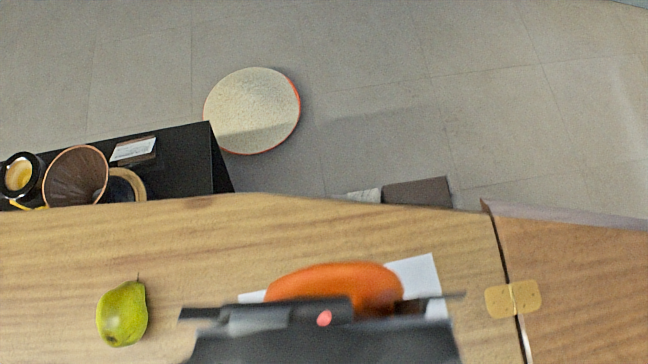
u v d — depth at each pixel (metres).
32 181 0.817
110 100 1.833
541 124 1.632
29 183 0.816
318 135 1.690
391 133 1.668
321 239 0.576
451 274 0.546
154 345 0.545
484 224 0.564
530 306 0.523
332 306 0.179
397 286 0.289
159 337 0.548
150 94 1.823
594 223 0.558
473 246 0.556
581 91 1.667
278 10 1.919
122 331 0.490
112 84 1.862
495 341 0.513
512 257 0.546
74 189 0.779
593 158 1.567
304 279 0.273
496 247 0.554
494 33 1.791
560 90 1.675
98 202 0.716
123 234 0.600
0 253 0.606
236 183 1.650
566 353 0.499
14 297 0.581
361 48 1.812
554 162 1.575
